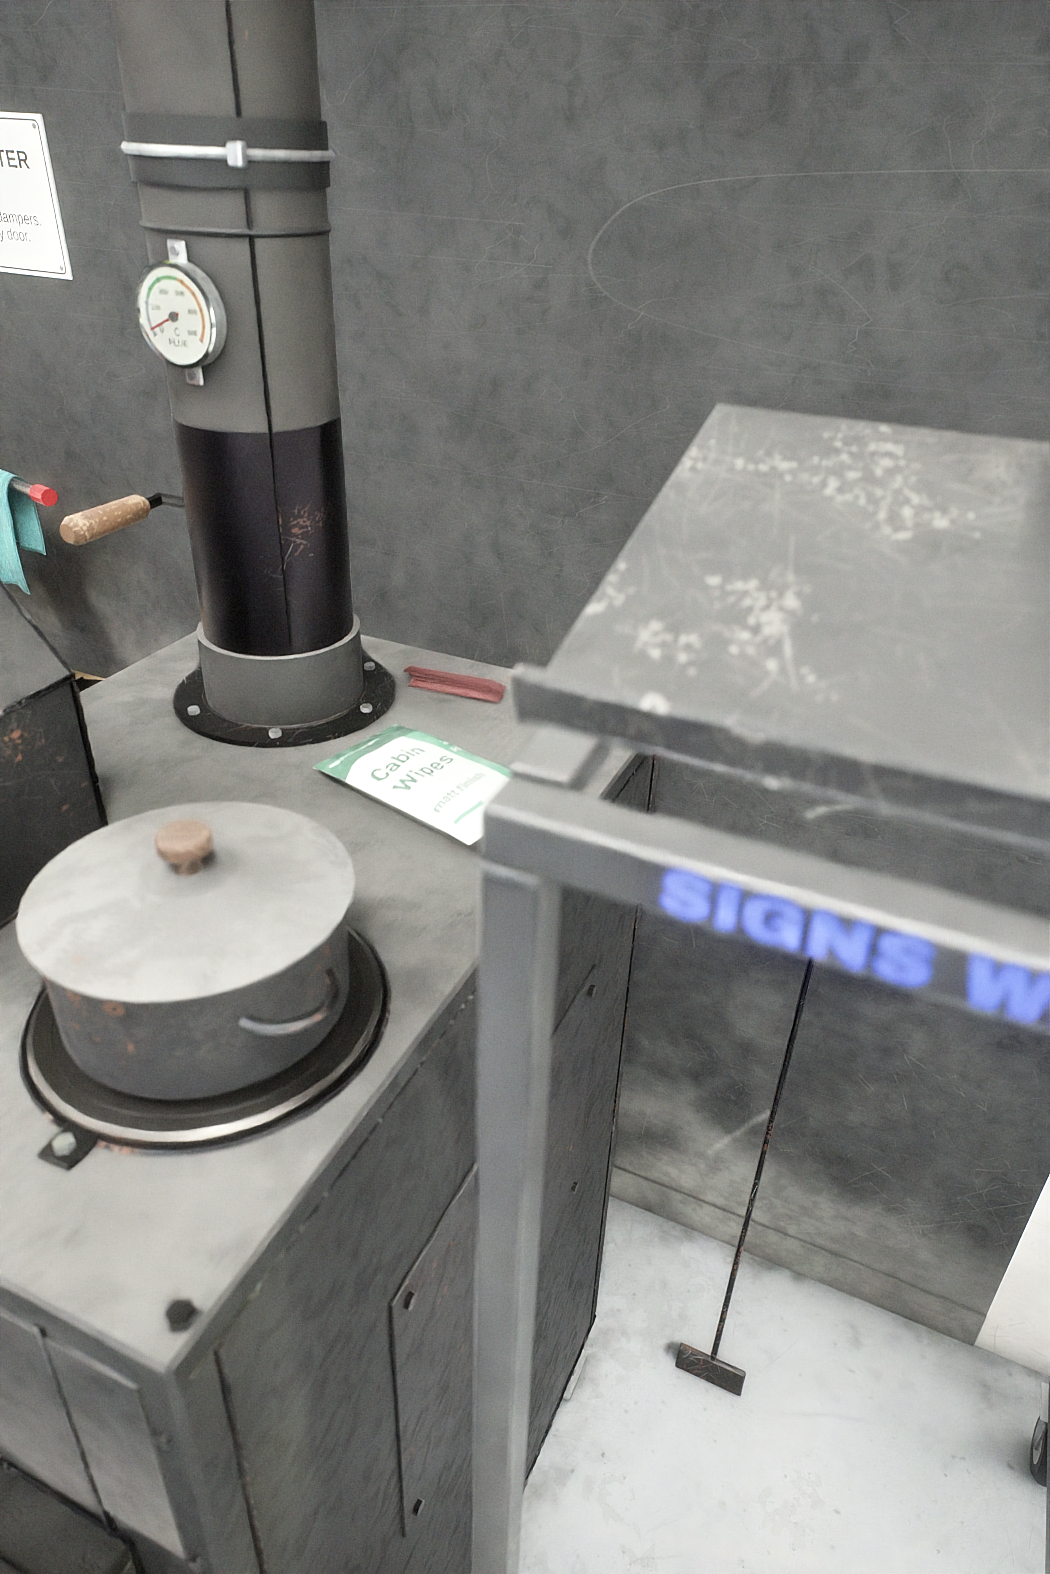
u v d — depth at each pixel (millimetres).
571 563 1406
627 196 1164
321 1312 667
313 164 827
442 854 871
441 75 1188
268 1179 597
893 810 366
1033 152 999
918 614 438
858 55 1020
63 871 660
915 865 1402
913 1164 1650
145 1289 540
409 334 1350
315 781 963
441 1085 766
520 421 1342
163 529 1688
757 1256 1902
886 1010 1533
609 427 1296
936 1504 1572
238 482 916
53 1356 565
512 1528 650
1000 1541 1535
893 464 519
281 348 869
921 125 1025
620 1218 1961
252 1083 634
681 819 1527
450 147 1220
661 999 1712
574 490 1355
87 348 1581
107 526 982
